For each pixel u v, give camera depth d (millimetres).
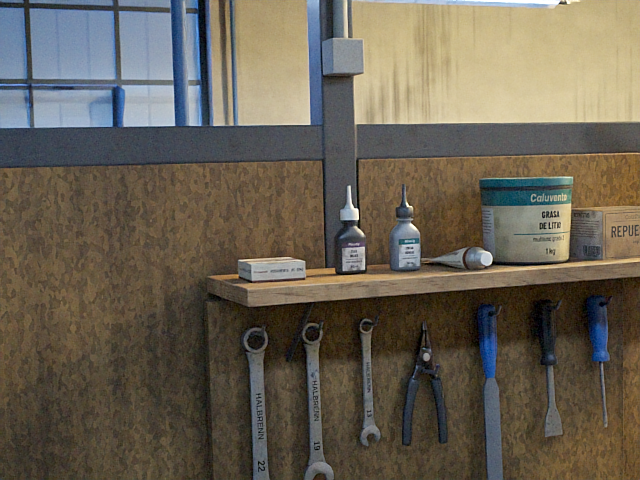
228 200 1387
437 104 4524
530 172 1560
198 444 1390
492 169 1535
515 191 1391
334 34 1417
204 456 1394
